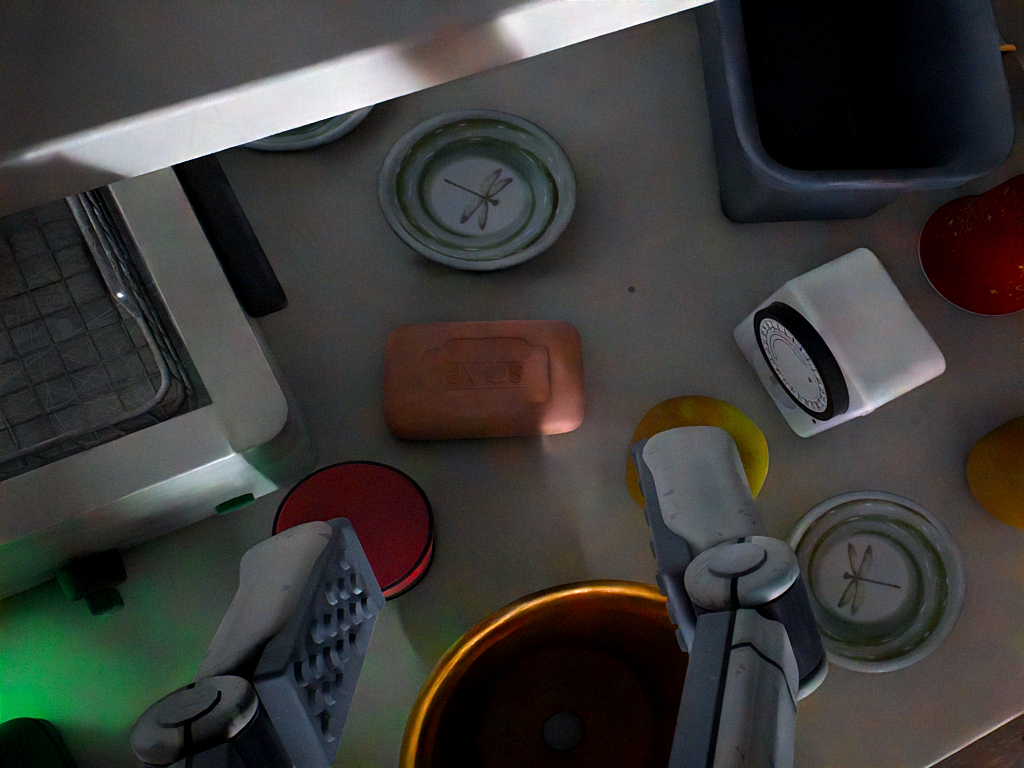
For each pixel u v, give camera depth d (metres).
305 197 0.650
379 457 0.618
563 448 0.641
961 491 0.685
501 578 0.614
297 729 0.138
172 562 0.582
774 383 0.674
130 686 0.562
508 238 0.659
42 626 0.561
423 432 0.606
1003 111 0.606
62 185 0.158
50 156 0.149
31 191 0.156
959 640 0.659
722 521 0.146
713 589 0.131
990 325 0.721
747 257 0.699
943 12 0.638
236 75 0.155
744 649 0.122
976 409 0.703
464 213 0.659
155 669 0.567
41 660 0.557
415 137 0.653
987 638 0.663
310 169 0.656
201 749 0.126
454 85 0.689
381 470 0.430
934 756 0.637
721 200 0.699
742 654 0.121
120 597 0.542
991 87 0.611
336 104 0.170
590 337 0.663
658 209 0.695
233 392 0.457
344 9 0.161
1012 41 0.753
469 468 0.627
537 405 0.618
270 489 0.577
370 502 0.424
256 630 0.143
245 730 0.130
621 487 0.642
